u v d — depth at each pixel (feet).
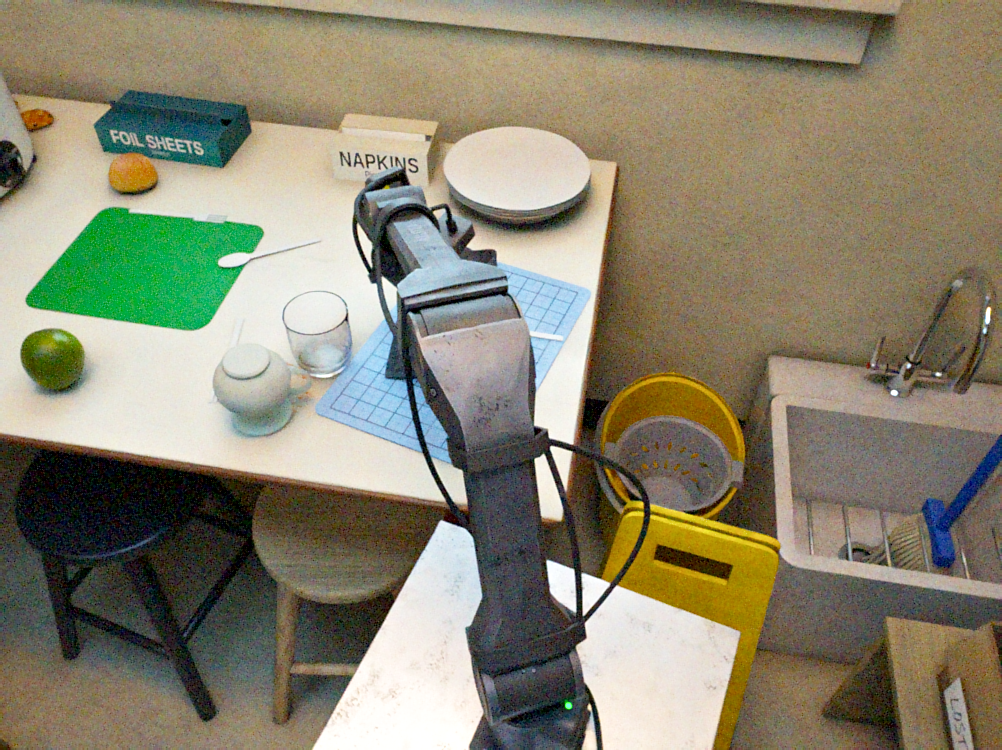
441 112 4.718
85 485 4.277
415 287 2.088
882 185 4.586
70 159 4.547
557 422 3.370
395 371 3.511
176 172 4.486
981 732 3.412
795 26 3.999
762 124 4.445
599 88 4.453
